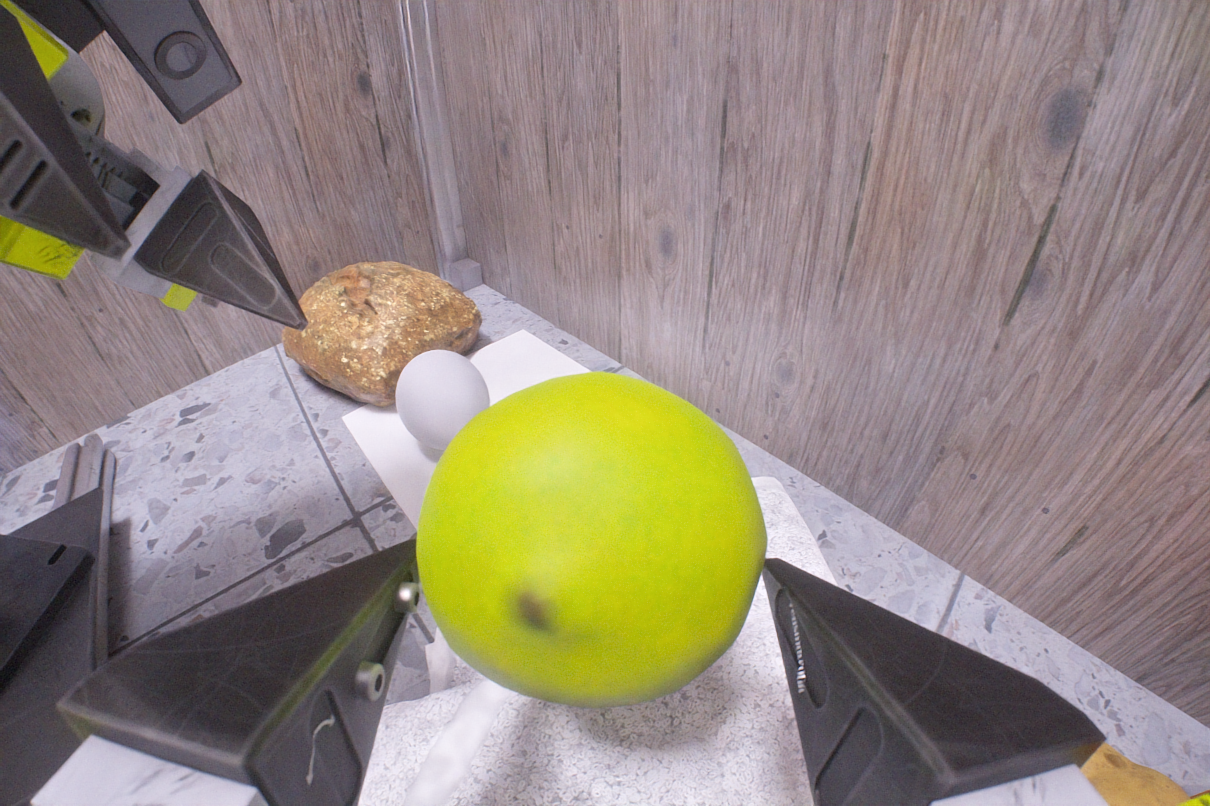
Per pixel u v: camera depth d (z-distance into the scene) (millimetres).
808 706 67
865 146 190
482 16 338
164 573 236
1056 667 182
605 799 121
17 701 135
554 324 464
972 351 191
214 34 121
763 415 312
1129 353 138
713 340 318
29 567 181
